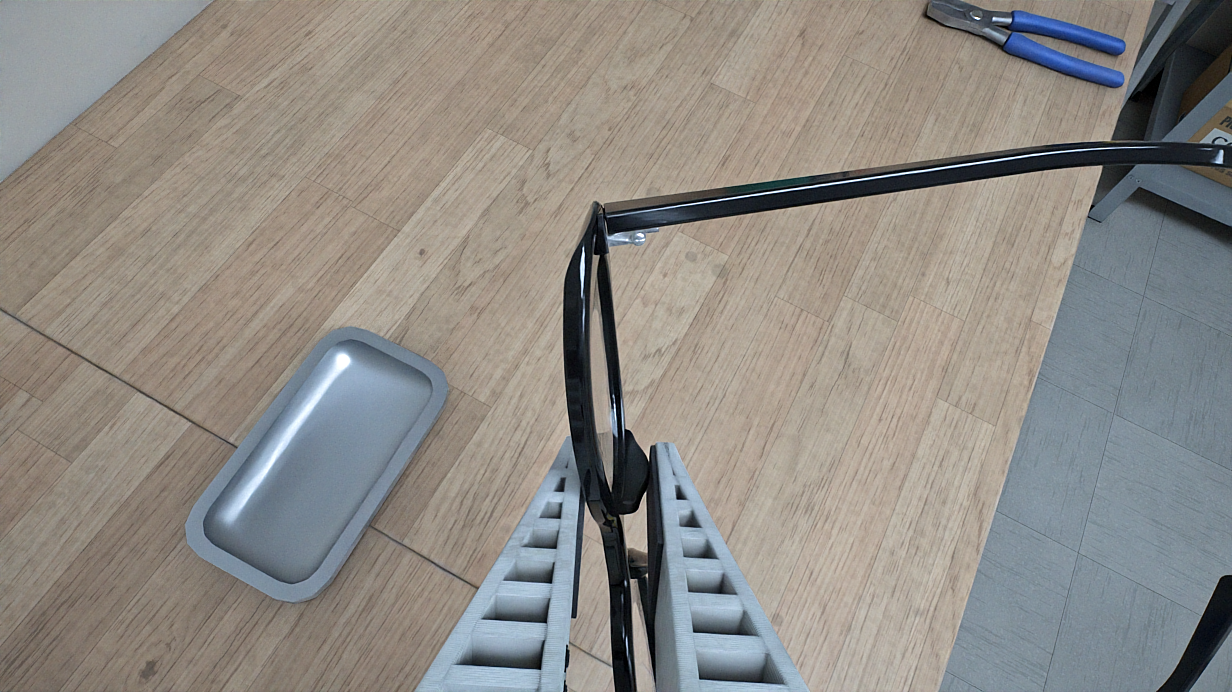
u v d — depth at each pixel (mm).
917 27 712
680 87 657
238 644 444
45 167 572
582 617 466
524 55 658
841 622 477
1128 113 1953
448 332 540
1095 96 692
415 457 500
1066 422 1562
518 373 531
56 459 481
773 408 535
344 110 617
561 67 656
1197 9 1779
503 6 681
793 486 512
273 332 530
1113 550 1453
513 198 594
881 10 718
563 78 650
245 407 505
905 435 534
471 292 555
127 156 582
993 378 559
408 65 643
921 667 469
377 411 507
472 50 656
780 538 496
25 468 477
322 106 617
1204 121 1506
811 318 569
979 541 506
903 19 715
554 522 139
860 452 526
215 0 657
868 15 714
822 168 631
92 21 581
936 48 702
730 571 129
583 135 626
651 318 558
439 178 596
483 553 477
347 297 546
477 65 649
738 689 105
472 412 516
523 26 673
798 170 628
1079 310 1682
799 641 470
